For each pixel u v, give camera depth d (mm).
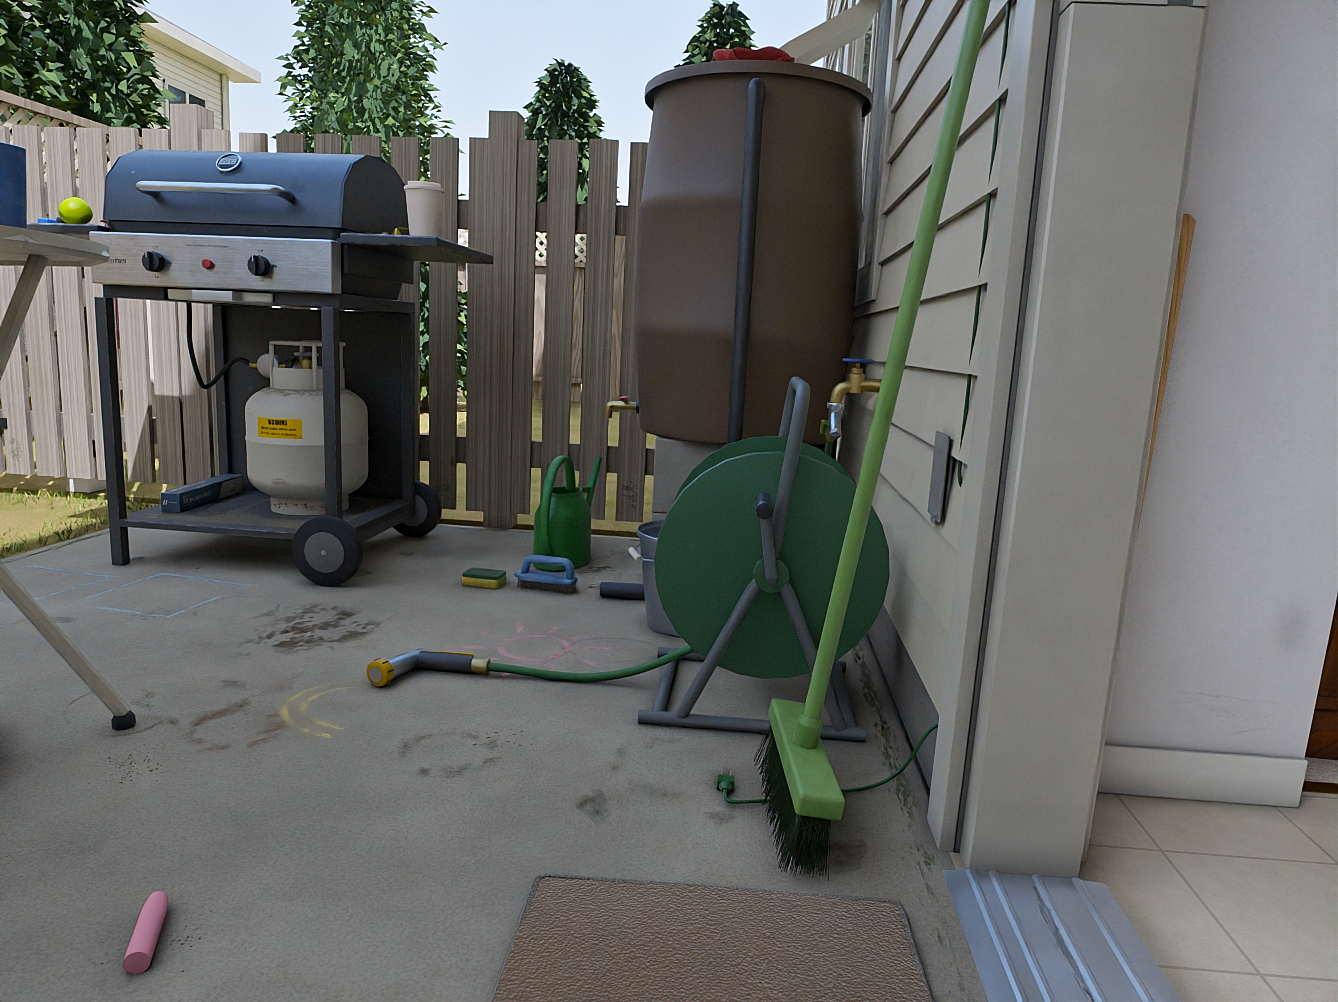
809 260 1993
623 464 2687
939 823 1090
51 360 2787
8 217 1073
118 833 1028
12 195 1073
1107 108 883
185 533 2477
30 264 1124
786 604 1349
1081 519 959
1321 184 1094
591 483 2570
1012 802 1024
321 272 1947
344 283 2061
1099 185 896
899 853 1079
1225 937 942
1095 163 893
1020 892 1005
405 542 2510
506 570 2272
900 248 1734
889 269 1917
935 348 1357
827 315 2052
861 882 1016
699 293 2007
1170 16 862
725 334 1997
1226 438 1160
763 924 916
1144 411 933
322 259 1942
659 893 959
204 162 2031
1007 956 890
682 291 2030
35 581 1965
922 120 1616
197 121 2611
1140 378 927
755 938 893
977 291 1113
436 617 1874
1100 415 937
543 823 1106
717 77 1938
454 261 2334
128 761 1197
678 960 855
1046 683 995
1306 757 1398
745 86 1920
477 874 993
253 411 2183
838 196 2008
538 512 2290
